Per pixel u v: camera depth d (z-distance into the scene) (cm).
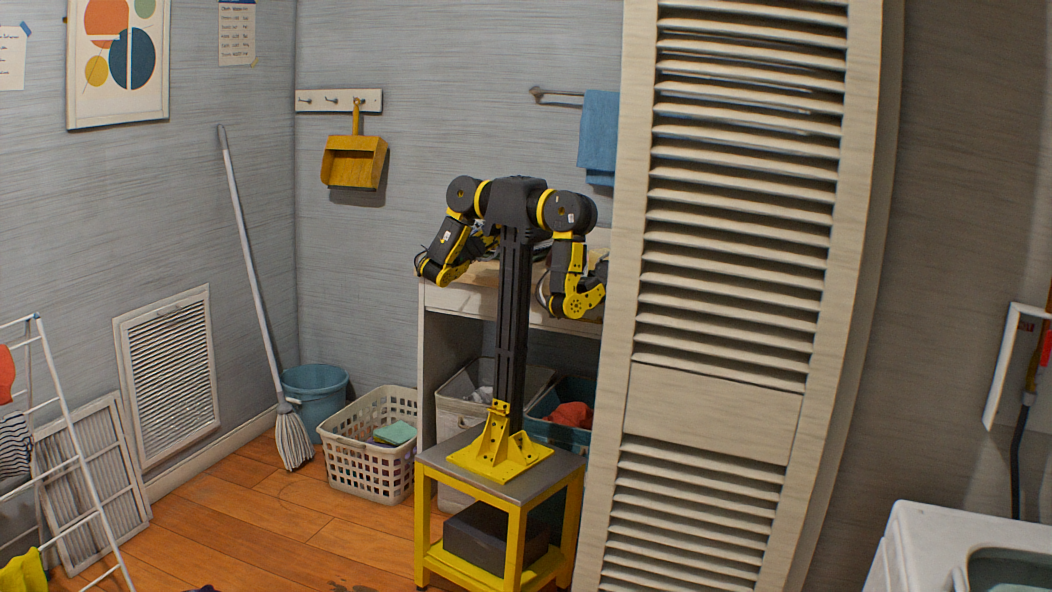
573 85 248.4
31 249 192.7
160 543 236.1
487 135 267.7
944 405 104.6
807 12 85.6
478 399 261.2
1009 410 98.8
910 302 102.7
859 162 88.3
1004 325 96.1
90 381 224.5
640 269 107.8
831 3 82.8
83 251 212.2
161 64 222.5
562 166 260.0
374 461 285.1
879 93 90.9
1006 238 92.1
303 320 330.3
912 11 87.8
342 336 324.0
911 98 92.7
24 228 188.7
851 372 105.9
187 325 262.8
